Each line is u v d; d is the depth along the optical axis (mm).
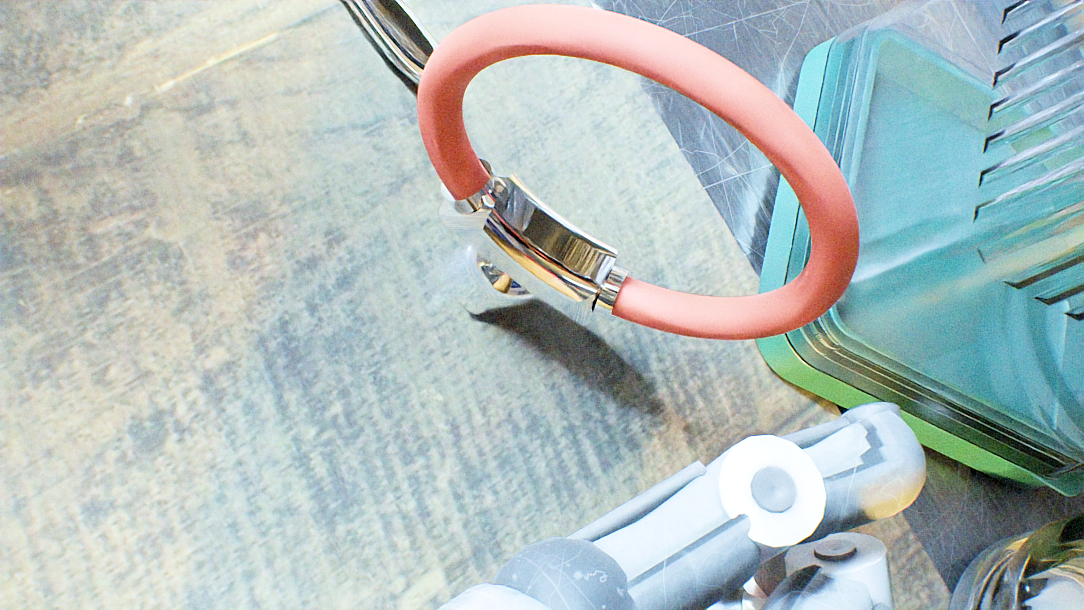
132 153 386
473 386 409
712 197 460
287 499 382
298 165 403
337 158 408
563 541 169
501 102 433
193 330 382
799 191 333
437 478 399
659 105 460
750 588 206
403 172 415
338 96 413
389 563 389
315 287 397
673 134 459
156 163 388
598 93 447
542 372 419
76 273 373
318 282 398
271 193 398
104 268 376
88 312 372
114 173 383
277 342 390
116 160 384
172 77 395
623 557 170
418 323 407
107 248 378
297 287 395
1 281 365
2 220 369
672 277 443
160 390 375
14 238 369
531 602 162
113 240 379
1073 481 475
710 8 476
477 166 383
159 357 377
